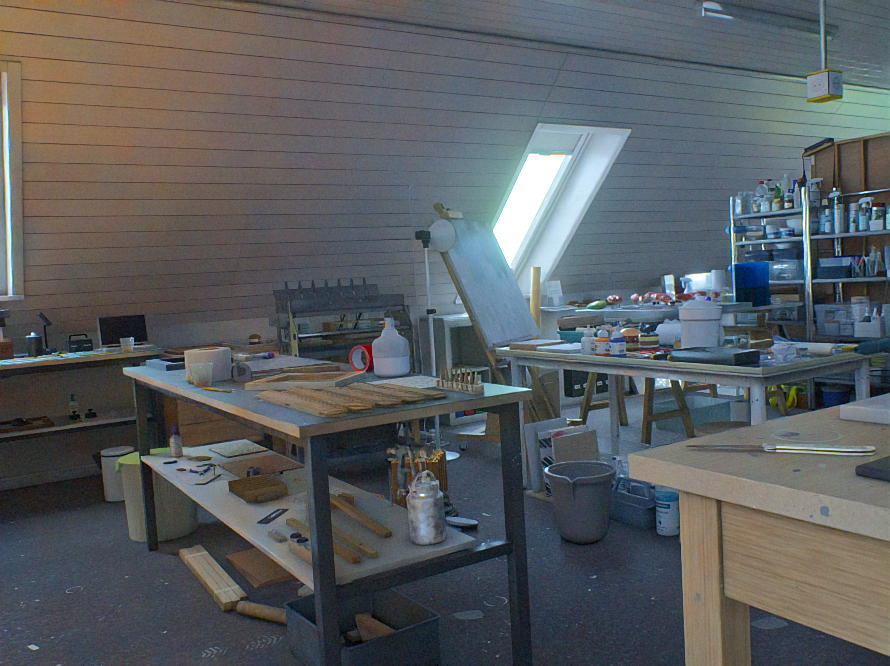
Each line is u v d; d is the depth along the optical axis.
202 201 4.640
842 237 5.770
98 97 3.921
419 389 2.116
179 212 4.627
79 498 4.462
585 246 6.652
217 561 3.284
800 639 2.316
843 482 0.787
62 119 3.923
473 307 4.971
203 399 2.389
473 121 5.101
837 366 3.094
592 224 6.470
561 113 5.393
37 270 4.494
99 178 4.244
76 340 4.641
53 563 3.382
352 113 4.648
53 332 4.867
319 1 3.945
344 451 4.697
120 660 2.441
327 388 2.216
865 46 5.428
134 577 3.155
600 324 4.439
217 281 5.147
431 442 5.362
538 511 3.708
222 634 2.583
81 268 4.614
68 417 4.688
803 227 5.610
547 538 3.325
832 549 0.799
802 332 8.536
